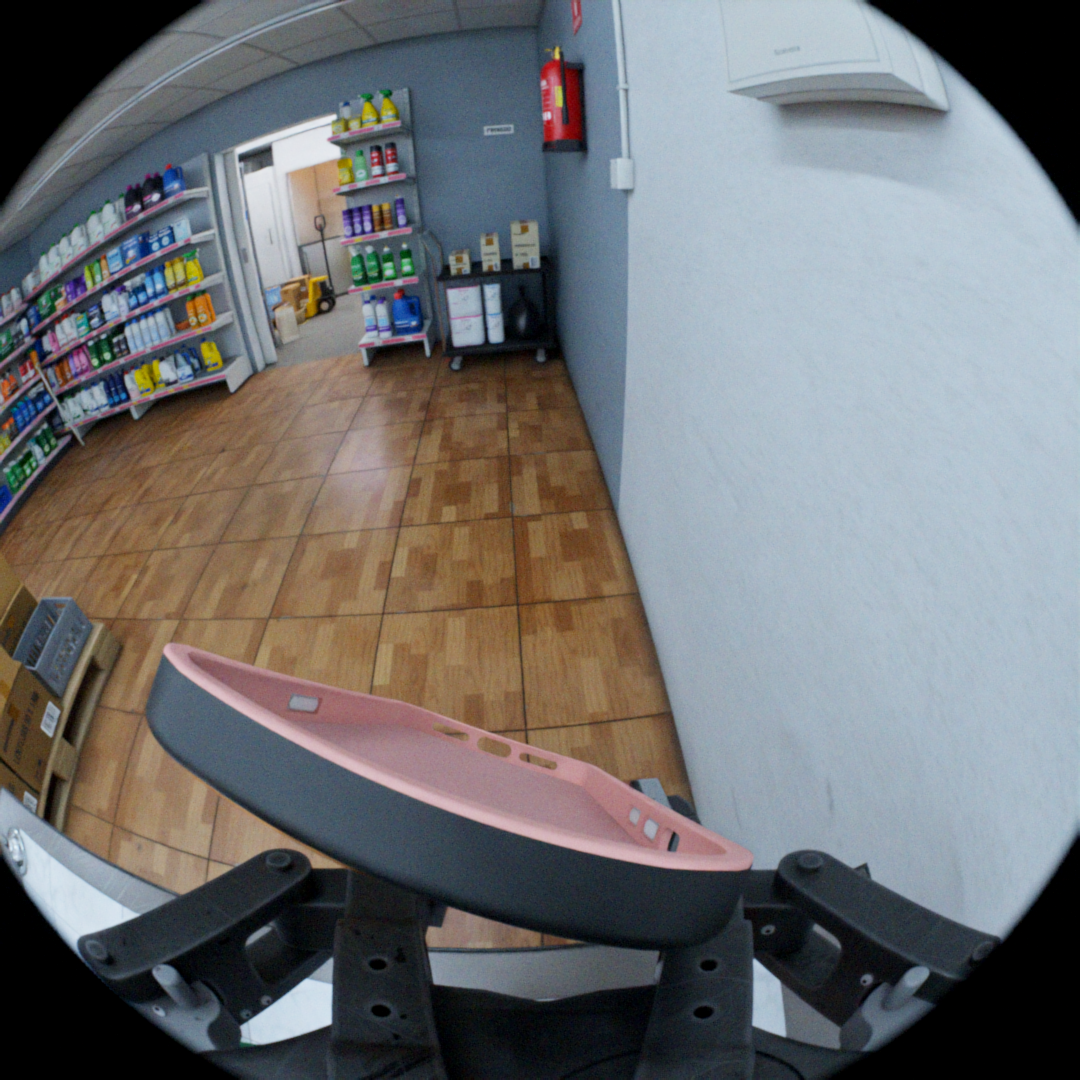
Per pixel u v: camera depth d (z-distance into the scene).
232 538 1.921
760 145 0.456
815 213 0.404
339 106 2.258
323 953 0.060
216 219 2.676
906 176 0.242
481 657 1.430
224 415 3.010
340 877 0.070
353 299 5.401
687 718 1.110
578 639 1.463
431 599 1.615
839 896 0.051
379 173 2.421
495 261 2.690
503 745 1.206
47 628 1.214
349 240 2.680
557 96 1.298
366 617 1.563
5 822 0.128
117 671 1.341
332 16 1.279
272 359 3.731
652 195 0.929
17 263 1.897
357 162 2.342
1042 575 0.196
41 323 2.354
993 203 0.156
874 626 0.422
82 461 2.868
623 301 1.381
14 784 0.607
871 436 0.409
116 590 1.681
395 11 1.450
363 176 2.415
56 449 2.923
